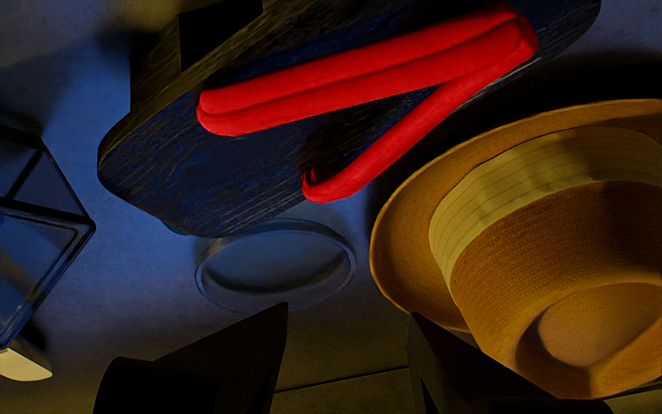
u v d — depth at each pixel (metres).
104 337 0.737
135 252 0.643
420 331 0.197
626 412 0.776
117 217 0.609
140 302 0.697
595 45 0.511
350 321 0.743
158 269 0.662
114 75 0.504
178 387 0.145
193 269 0.666
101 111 0.526
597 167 0.541
